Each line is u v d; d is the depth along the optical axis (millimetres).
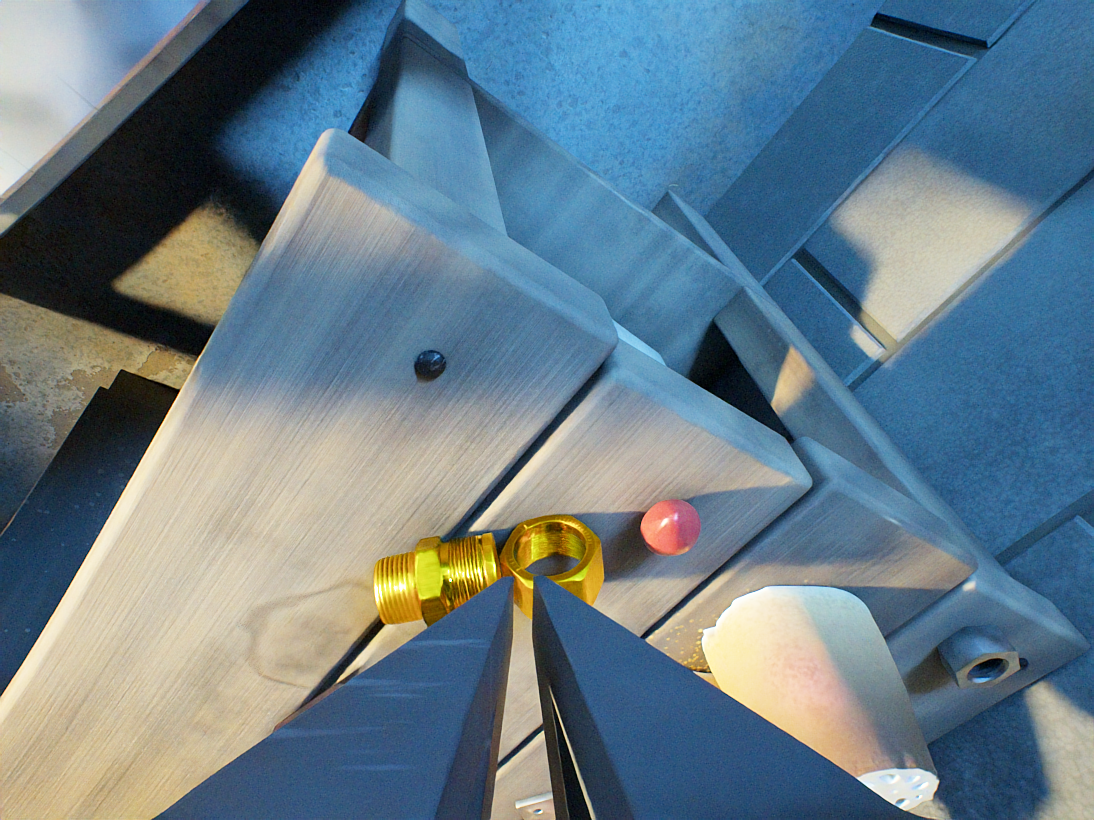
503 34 799
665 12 808
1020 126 607
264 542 282
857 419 536
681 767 58
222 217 874
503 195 624
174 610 297
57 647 300
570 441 273
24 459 1036
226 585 293
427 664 75
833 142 798
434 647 80
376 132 405
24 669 309
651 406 268
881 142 735
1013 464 489
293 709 346
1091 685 408
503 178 615
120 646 305
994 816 418
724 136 896
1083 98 574
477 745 73
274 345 233
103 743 341
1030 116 604
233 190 857
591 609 91
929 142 680
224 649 315
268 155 840
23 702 317
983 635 375
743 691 326
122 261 890
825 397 559
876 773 292
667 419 273
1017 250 557
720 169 920
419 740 61
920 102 715
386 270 223
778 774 57
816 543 326
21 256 872
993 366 531
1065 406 479
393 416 255
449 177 339
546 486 285
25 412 993
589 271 676
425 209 220
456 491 280
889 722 302
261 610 304
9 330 923
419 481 274
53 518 761
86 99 312
